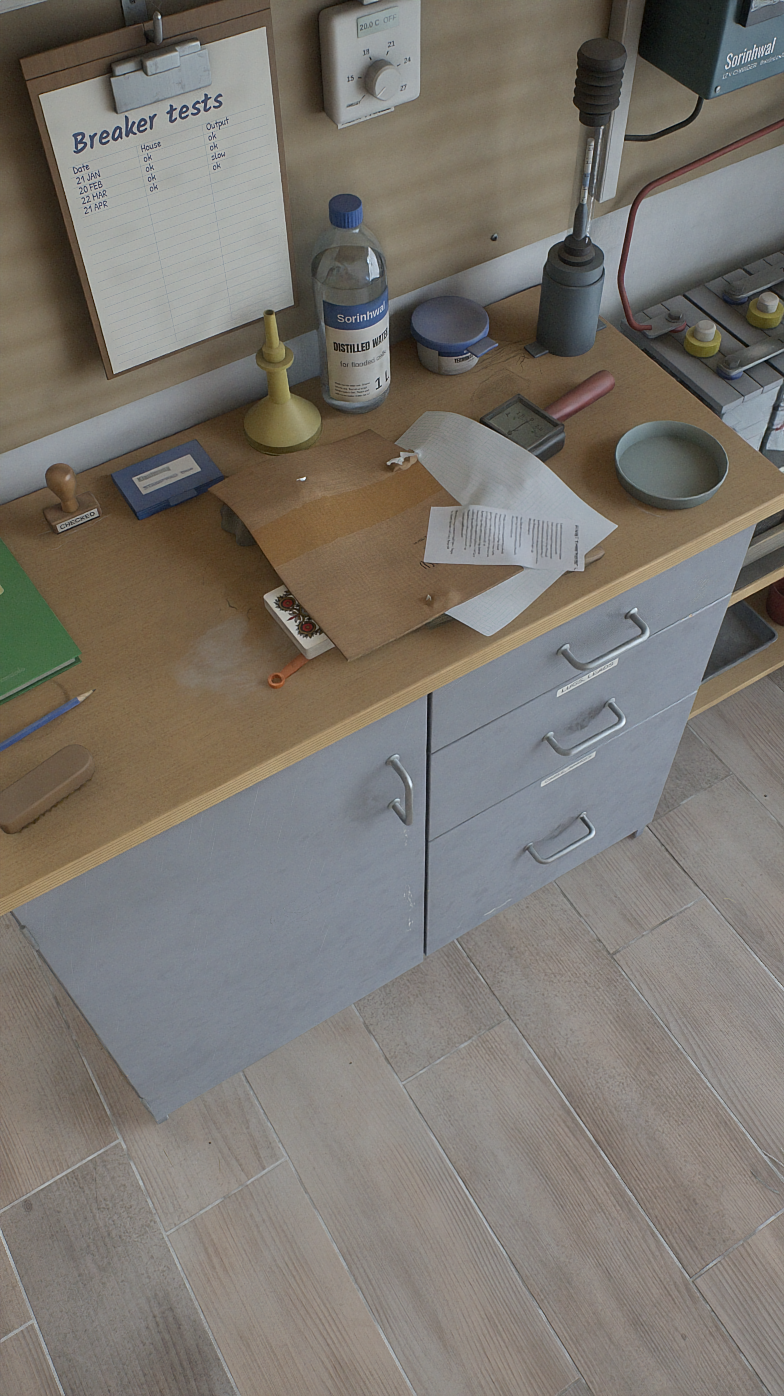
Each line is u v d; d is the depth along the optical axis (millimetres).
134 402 1260
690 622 1407
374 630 1119
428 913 1635
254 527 1170
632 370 1368
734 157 1485
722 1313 1555
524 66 1208
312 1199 1646
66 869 1007
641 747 1622
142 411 1275
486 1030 1783
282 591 1156
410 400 1343
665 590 1306
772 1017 1788
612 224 1468
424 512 1219
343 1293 1576
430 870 1524
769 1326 1545
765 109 1452
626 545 1208
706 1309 1558
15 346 1119
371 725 1160
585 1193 1645
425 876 1545
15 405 1167
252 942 1379
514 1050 1764
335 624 1119
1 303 1079
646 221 1499
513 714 1322
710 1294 1568
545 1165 1667
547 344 1380
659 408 1329
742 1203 1634
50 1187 1660
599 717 1464
